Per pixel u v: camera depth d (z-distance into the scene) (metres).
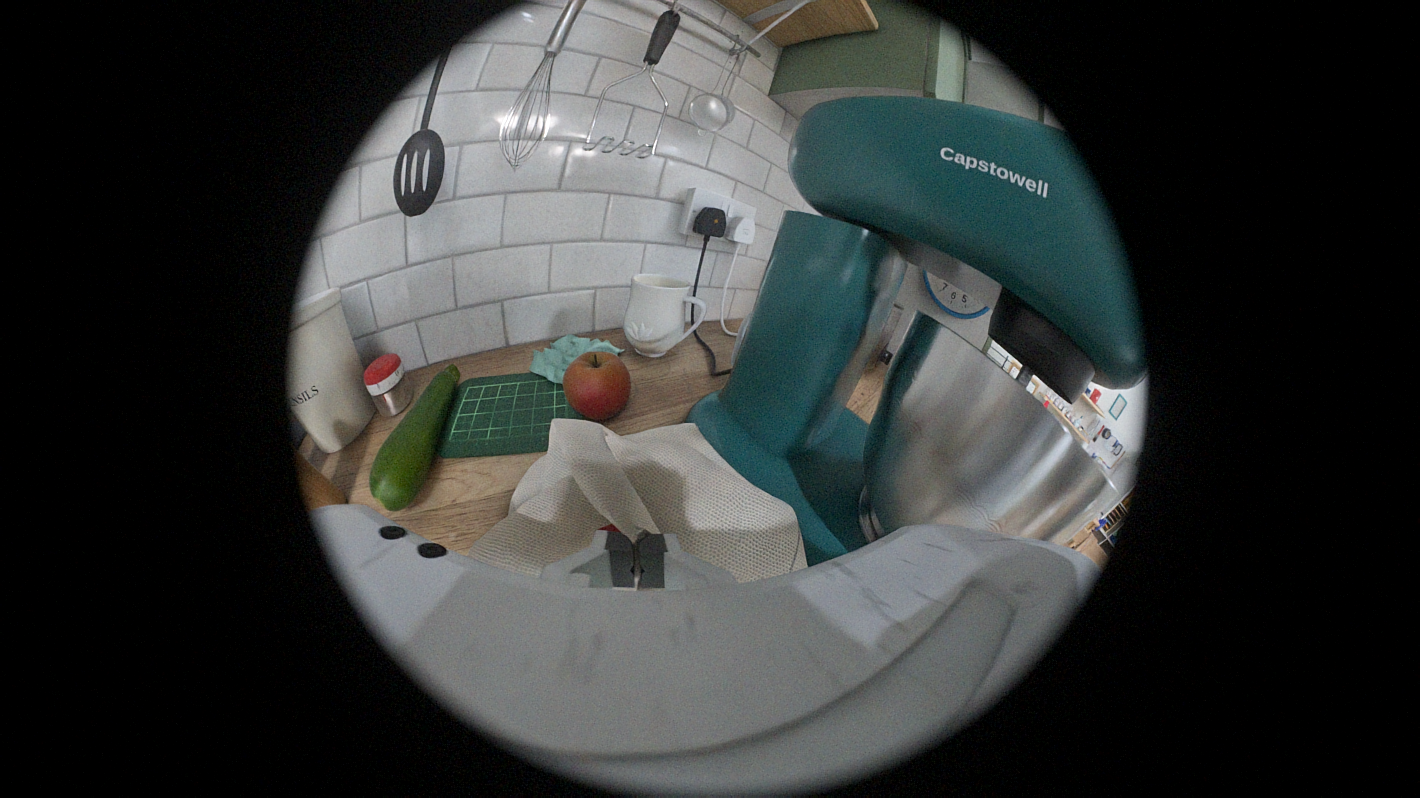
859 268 0.135
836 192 0.120
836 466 0.215
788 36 0.128
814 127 0.110
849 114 0.084
